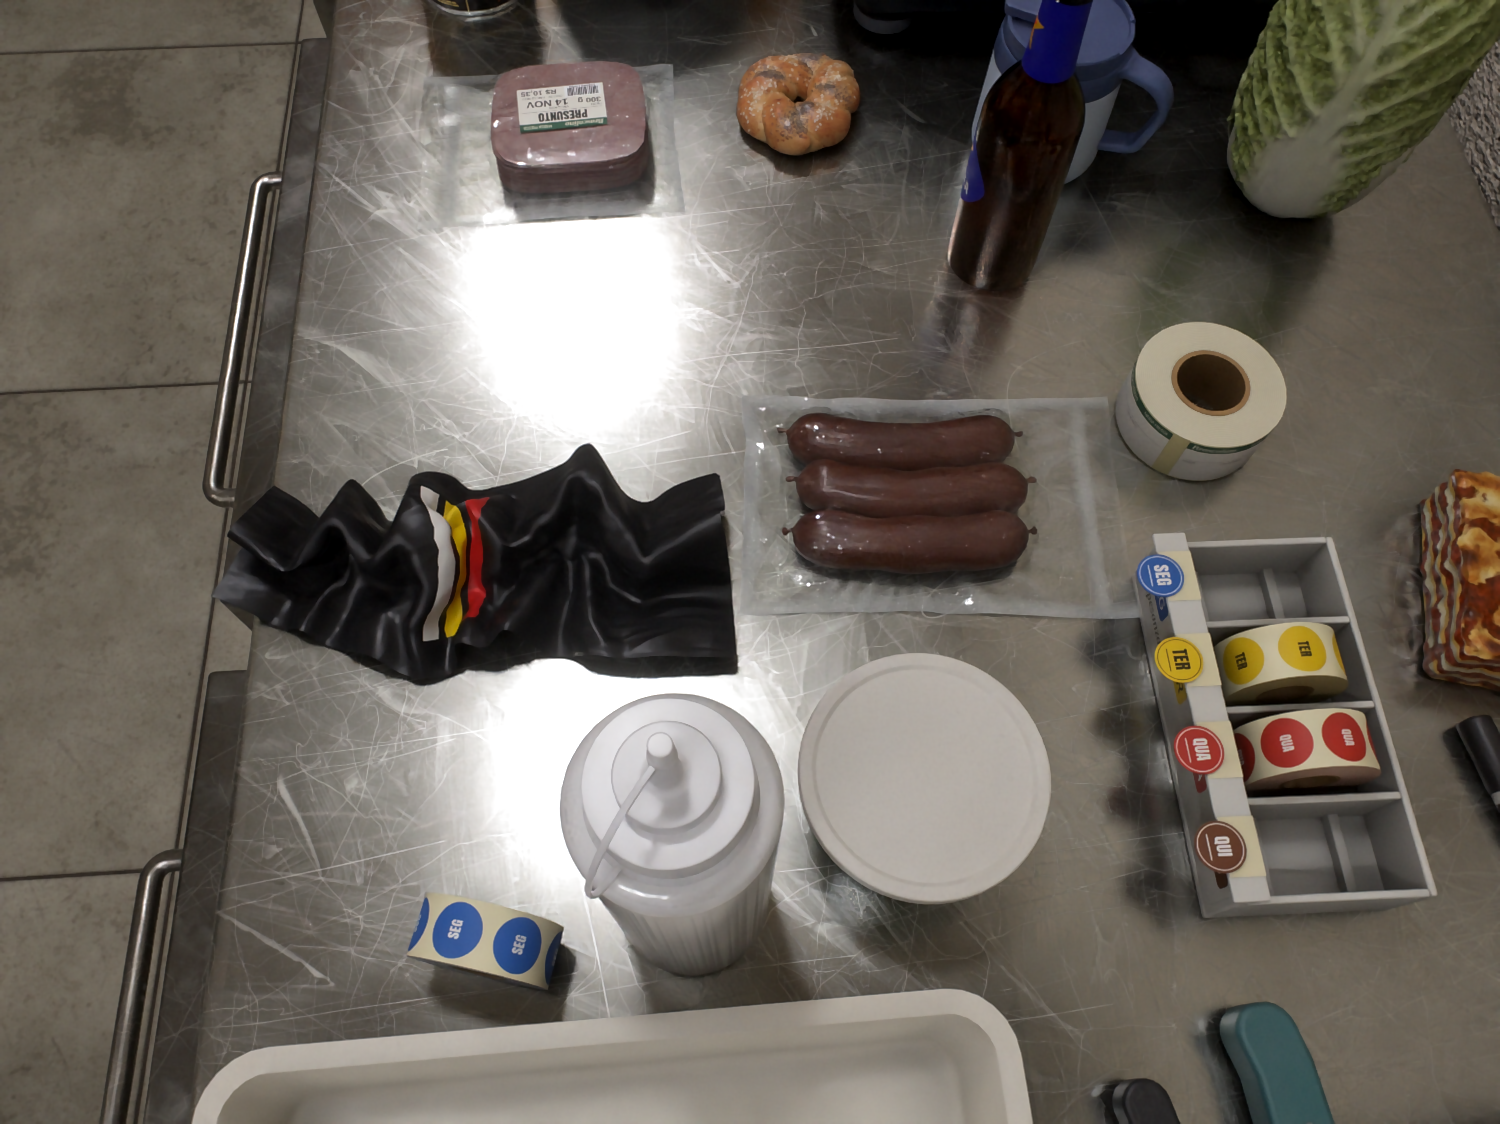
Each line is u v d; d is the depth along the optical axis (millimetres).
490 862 594
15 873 1270
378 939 577
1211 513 687
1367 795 568
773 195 791
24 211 1675
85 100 1771
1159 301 755
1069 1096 550
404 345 733
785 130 784
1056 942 580
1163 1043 560
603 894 374
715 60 846
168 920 1250
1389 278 765
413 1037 498
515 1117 541
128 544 1445
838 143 812
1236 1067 545
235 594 642
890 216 784
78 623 1398
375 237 771
